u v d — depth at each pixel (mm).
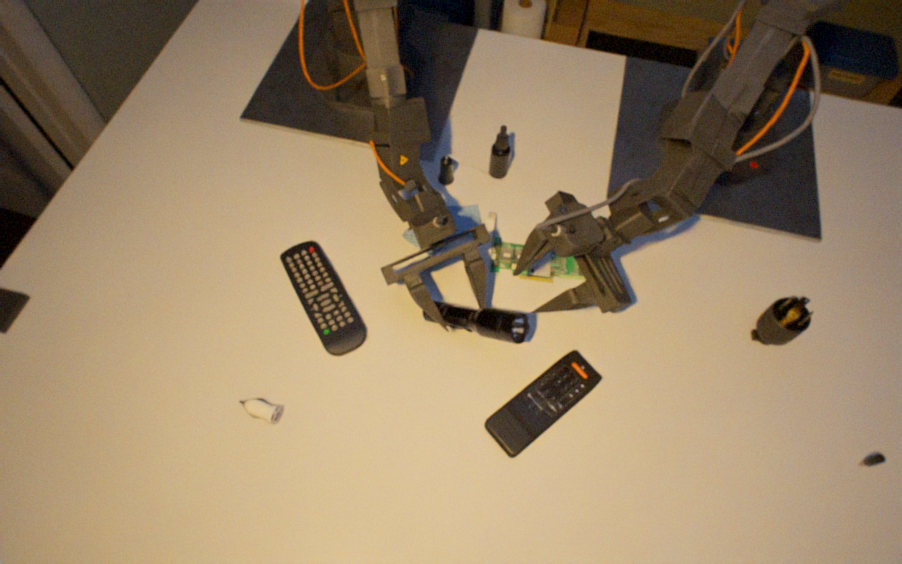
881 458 746
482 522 725
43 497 719
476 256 787
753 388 827
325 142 1018
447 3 1987
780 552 723
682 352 850
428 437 774
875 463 746
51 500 718
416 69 1089
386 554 703
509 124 1057
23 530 700
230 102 1055
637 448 779
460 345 841
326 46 1029
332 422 779
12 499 716
